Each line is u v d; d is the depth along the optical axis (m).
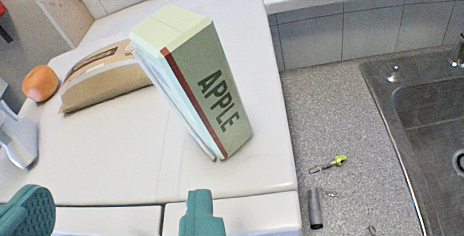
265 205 0.182
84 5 0.616
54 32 0.519
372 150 0.452
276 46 0.581
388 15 0.501
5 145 0.250
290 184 0.186
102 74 0.277
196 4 0.520
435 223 0.337
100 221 0.207
